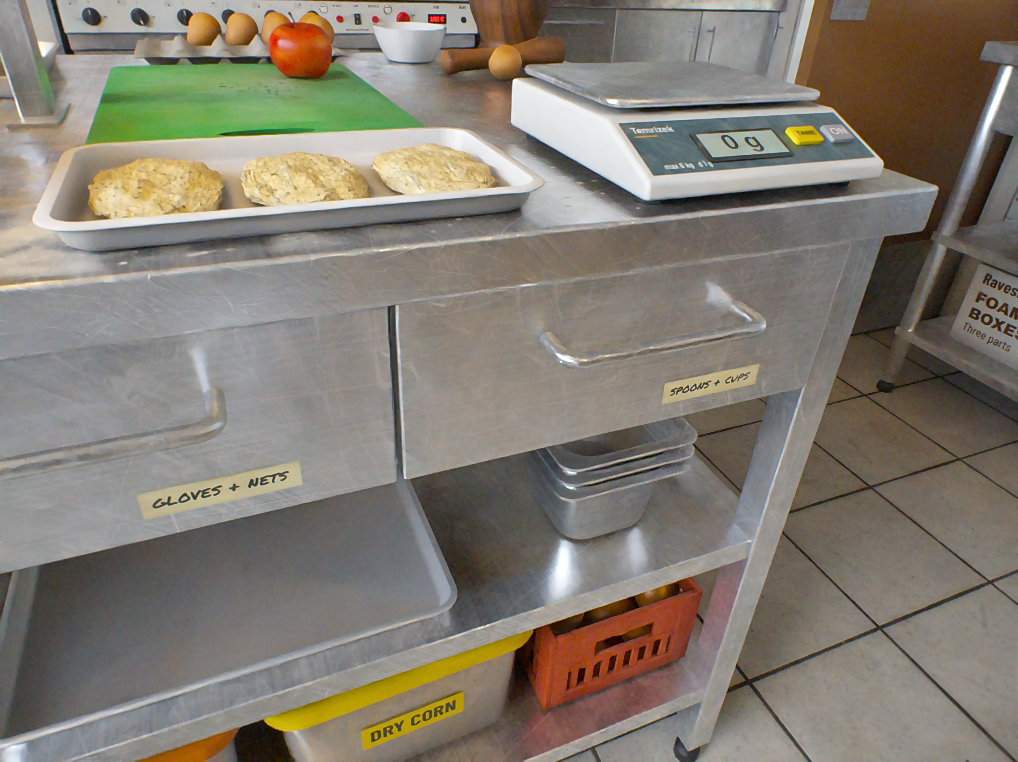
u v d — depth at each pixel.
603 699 0.909
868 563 1.392
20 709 0.575
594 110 0.519
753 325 0.521
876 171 0.537
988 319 1.722
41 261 0.364
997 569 1.393
